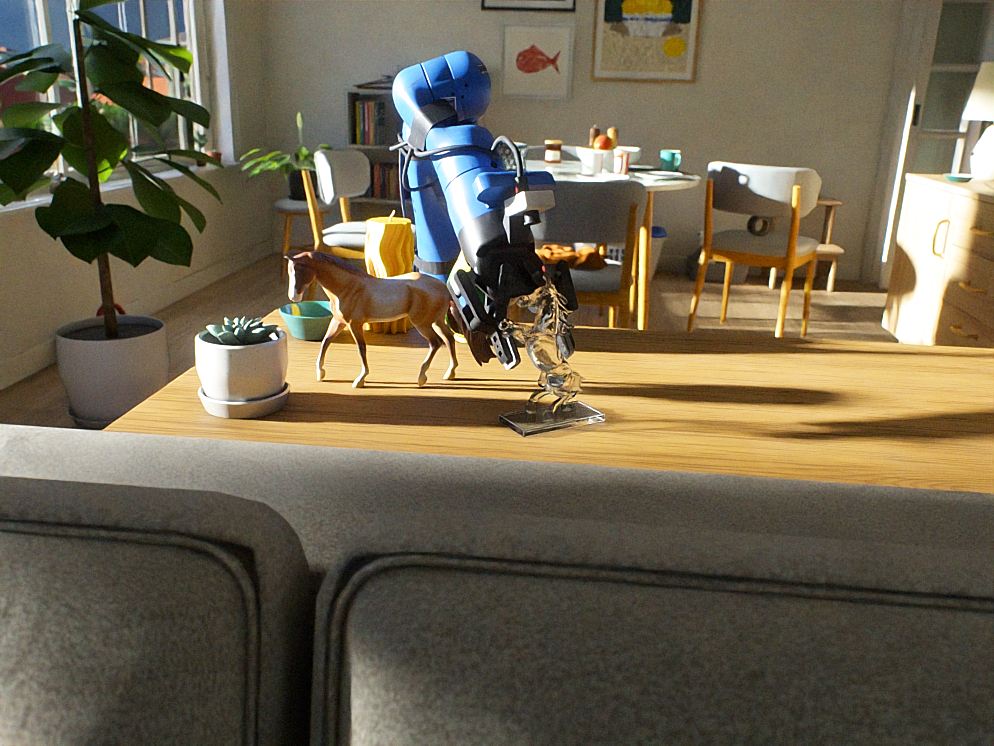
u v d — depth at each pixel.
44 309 3.360
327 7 5.286
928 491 0.666
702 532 0.504
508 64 5.252
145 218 2.686
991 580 0.451
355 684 0.475
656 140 5.322
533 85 5.274
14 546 0.490
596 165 3.512
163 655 0.472
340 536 0.594
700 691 0.436
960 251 2.962
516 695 0.450
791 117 5.201
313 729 0.491
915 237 3.368
